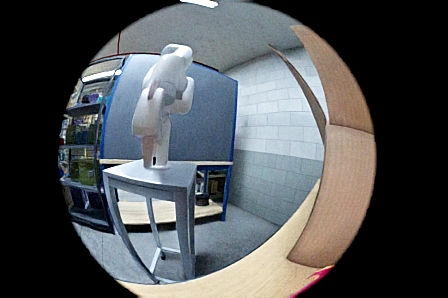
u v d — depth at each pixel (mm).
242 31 978
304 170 1227
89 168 605
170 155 1088
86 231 314
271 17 381
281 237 139
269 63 1501
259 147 1837
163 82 184
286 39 816
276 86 1496
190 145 1196
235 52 1682
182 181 320
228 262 793
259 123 1830
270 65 1495
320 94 911
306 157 1210
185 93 423
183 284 54
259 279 63
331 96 55
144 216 1080
